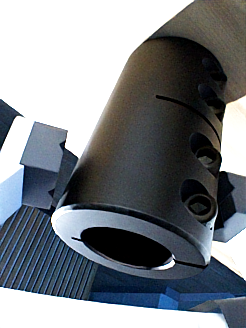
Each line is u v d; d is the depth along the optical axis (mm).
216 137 86
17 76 143
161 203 62
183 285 2805
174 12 98
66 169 1659
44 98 151
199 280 2564
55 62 130
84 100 144
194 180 70
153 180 64
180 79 88
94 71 128
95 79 132
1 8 114
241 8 90
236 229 85
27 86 147
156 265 83
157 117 77
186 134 75
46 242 1941
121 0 99
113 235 91
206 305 57
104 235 89
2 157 63
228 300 52
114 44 115
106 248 88
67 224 73
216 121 89
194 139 80
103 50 118
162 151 70
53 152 70
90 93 139
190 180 69
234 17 93
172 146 71
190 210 72
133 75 94
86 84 136
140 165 67
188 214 64
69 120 159
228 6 91
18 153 66
